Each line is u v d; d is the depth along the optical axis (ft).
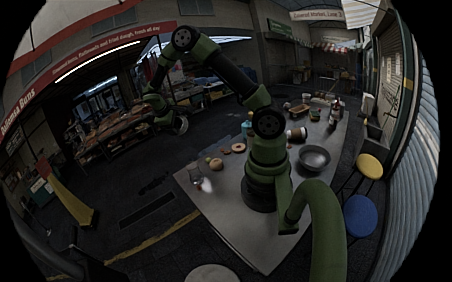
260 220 1.176
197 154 7.951
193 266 2.924
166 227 4.248
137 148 10.212
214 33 20.822
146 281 2.320
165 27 4.717
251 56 18.220
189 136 10.081
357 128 6.515
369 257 1.107
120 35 3.661
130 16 6.573
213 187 1.678
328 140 1.907
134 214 4.871
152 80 1.048
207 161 2.061
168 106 1.362
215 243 3.564
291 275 2.098
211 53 0.782
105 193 6.089
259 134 0.959
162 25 4.585
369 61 9.032
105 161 9.484
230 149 2.298
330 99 8.027
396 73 2.111
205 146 8.515
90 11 1.085
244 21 13.583
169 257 3.202
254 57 17.925
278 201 0.845
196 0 9.078
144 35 4.336
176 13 8.904
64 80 6.458
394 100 2.706
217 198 1.522
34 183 3.501
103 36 3.179
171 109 1.369
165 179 6.575
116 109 19.491
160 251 3.388
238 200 1.444
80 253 0.365
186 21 9.862
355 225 1.219
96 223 4.205
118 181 6.934
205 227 4.127
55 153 8.483
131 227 4.227
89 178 7.637
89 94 24.498
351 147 5.370
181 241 3.728
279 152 0.985
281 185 0.953
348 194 3.466
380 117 5.587
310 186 0.343
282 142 0.961
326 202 0.237
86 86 16.210
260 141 1.000
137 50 12.456
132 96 22.693
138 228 4.202
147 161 8.289
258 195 1.197
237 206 1.379
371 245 1.388
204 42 0.746
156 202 5.348
